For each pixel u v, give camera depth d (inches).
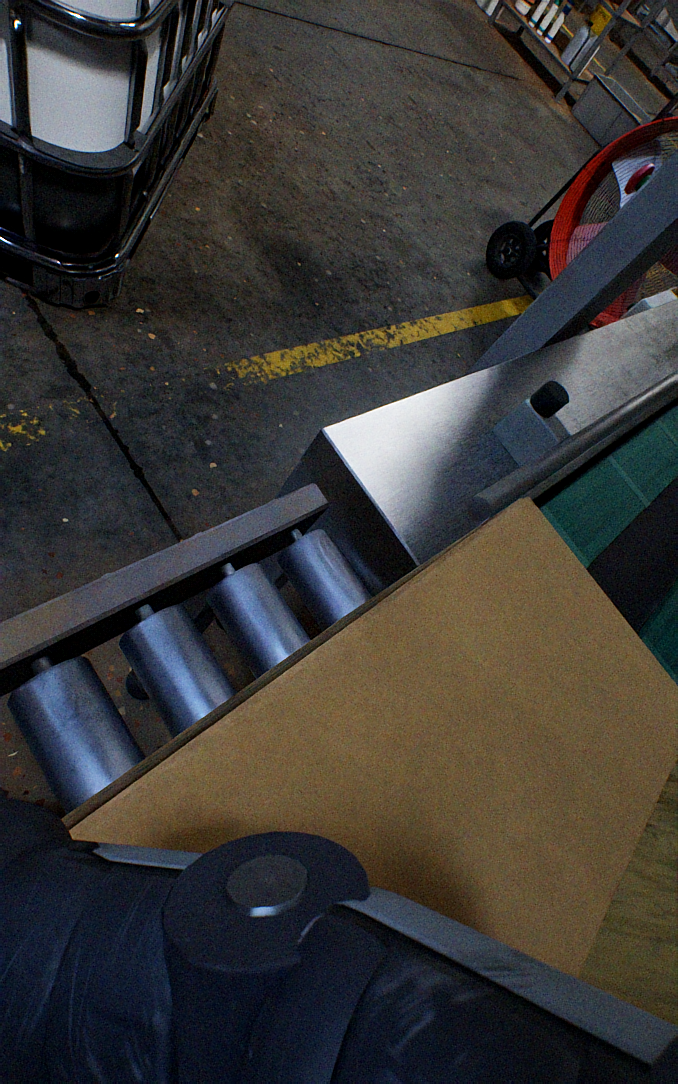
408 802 5.95
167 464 43.51
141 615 13.80
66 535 37.35
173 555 14.41
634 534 24.93
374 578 20.69
